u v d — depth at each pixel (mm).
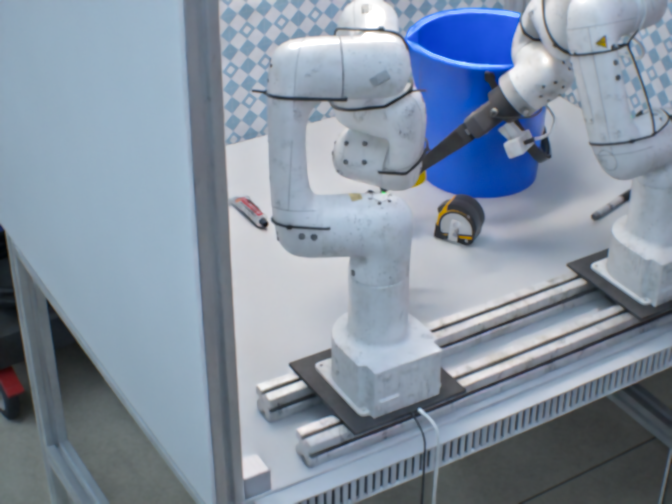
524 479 2748
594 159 2416
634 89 2440
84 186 1704
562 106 2610
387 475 1708
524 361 1817
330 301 2017
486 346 1915
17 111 1913
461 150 2243
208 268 1428
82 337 1960
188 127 1328
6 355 2797
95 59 1522
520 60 2023
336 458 1705
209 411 1530
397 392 1701
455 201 2137
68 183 1769
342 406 1724
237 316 1983
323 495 1665
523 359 1820
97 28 1485
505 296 1955
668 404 2957
